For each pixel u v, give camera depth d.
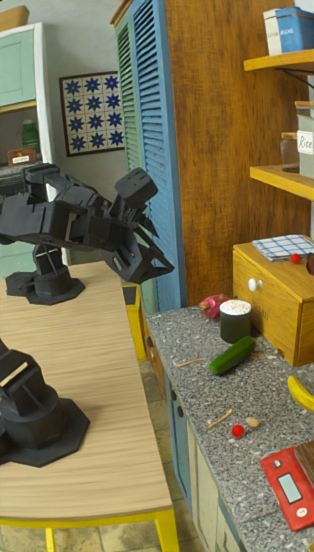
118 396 0.867
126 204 0.542
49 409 0.715
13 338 1.119
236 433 0.760
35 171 1.159
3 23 1.722
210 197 1.204
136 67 1.371
